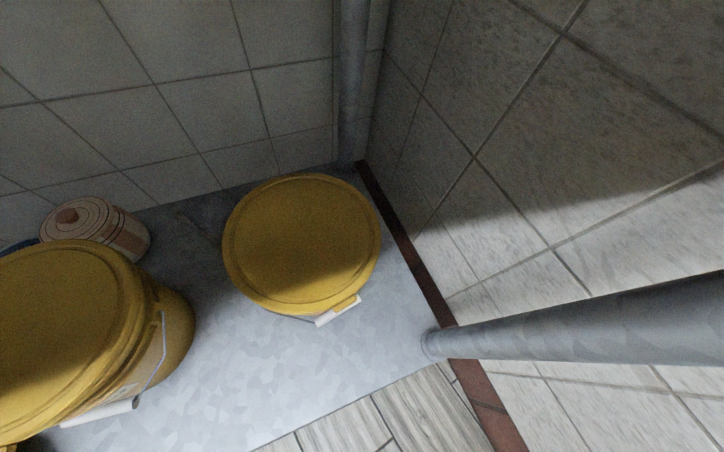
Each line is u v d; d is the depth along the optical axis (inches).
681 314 4.41
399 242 27.11
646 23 6.65
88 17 12.01
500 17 10.10
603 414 11.16
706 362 4.40
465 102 13.05
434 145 16.50
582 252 9.91
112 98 15.15
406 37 15.83
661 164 7.18
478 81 11.95
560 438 13.99
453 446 21.46
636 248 8.29
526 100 10.14
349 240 12.32
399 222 25.50
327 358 15.98
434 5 13.01
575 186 9.43
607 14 7.28
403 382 23.58
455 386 23.64
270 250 11.90
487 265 15.25
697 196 6.74
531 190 11.12
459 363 22.61
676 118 6.67
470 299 18.00
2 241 20.83
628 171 7.89
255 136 21.16
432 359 16.13
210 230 19.97
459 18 11.87
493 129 11.98
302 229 12.54
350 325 17.02
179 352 14.80
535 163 10.58
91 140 16.72
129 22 12.66
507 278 14.05
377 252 12.08
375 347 16.44
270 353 15.96
